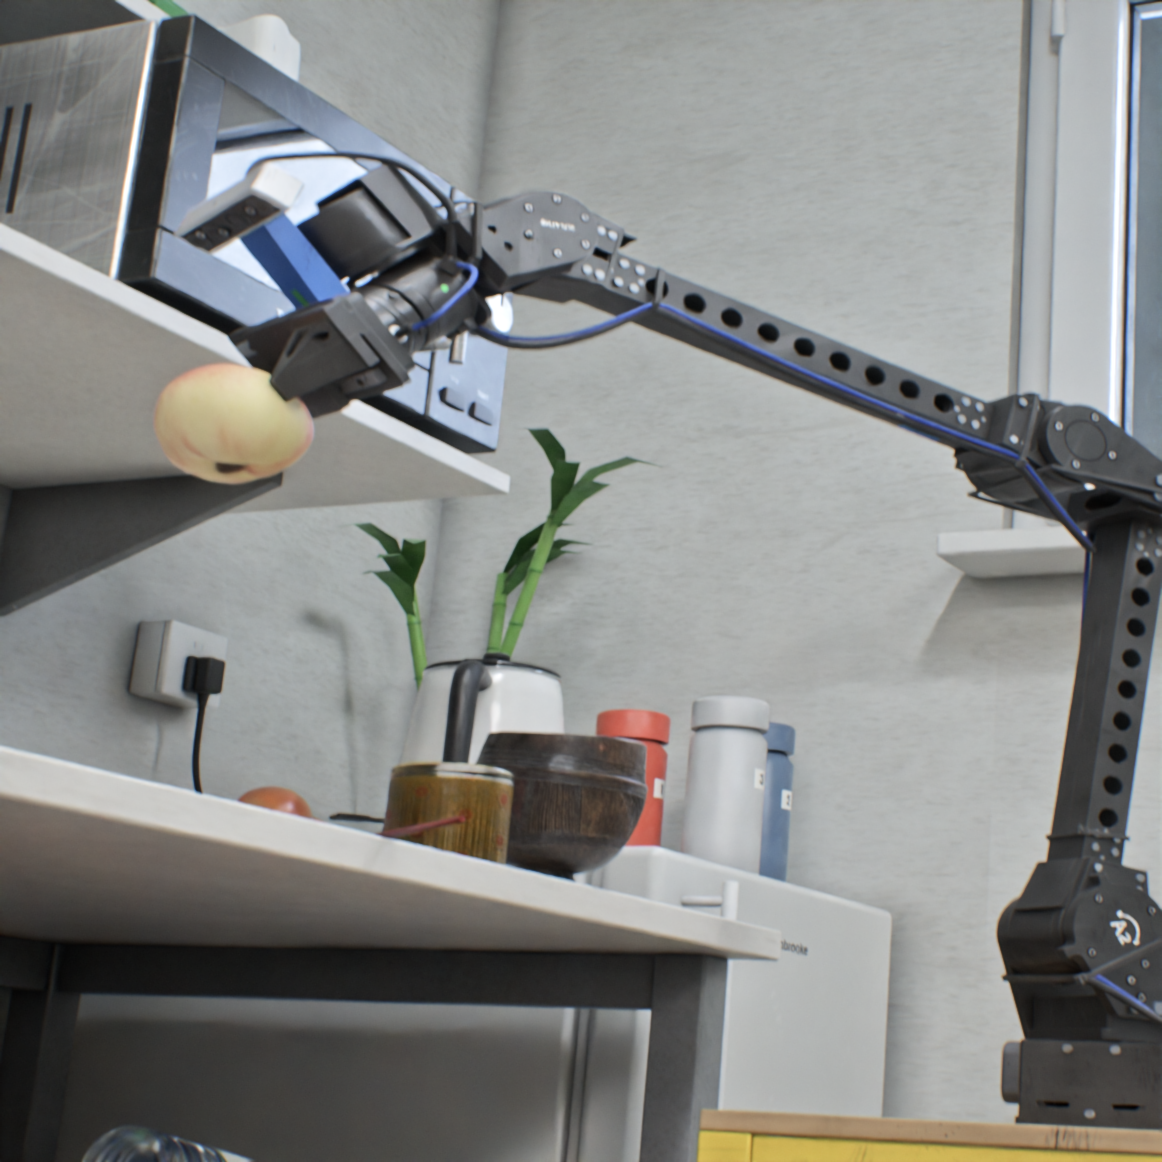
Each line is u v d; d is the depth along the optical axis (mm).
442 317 1440
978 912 2390
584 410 2776
